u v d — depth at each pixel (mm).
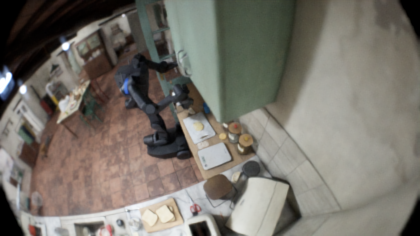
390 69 96
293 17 311
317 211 464
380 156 163
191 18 373
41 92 2721
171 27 761
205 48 378
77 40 3034
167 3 605
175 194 858
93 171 1797
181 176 1794
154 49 1376
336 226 246
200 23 329
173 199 818
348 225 190
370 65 155
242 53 353
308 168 505
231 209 771
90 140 2271
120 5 2582
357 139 252
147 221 691
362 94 208
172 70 3678
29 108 1868
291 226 573
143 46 5146
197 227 564
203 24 315
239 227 579
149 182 1734
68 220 539
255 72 428
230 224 635
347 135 291
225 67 366
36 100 2348
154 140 1811
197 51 461
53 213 934
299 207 624
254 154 1020
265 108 716
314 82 370
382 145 158
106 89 3561
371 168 195
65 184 1505
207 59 401
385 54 96
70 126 2638
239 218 627
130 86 914
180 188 1679
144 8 977
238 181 896
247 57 370
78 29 2445
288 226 605
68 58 4508
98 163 1913
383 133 154
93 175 1744
